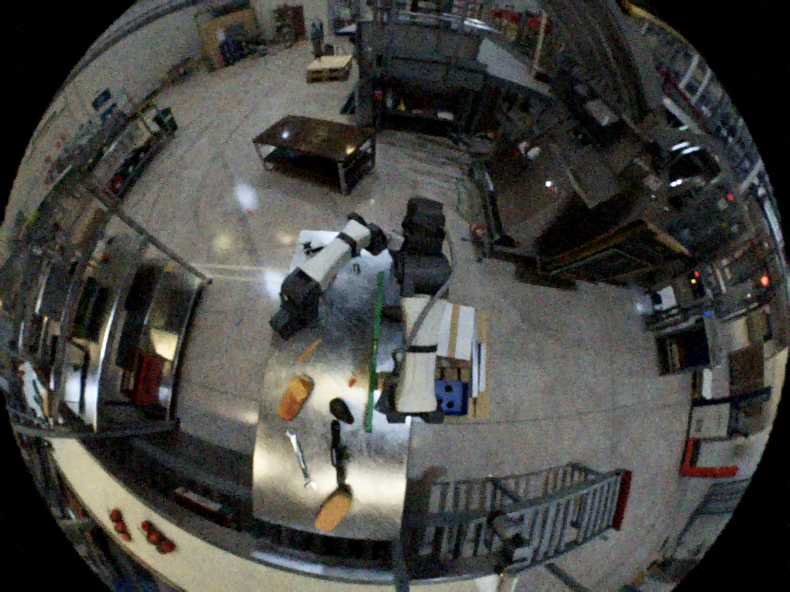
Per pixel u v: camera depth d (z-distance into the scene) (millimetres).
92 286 677
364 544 776
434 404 323
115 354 1330
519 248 1655
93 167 1175
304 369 769
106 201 574
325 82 3173
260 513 567
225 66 4367
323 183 2109
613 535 1022
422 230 315
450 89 2167
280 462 649
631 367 1677
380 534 584
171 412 1275
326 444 688
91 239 549
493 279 1863
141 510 380
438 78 1713
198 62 5545
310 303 453
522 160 1371
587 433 1448
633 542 907
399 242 773
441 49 1662
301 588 399
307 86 3095
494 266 1909
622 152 715
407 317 309
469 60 1447
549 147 1139
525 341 1696
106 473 384
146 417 1212
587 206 1078
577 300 1875
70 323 593
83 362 608
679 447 1315
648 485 1193
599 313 1852
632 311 1913
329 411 728
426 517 864
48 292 306
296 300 432
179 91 3832
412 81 2125
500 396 1539
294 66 3702
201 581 312
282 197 2021
